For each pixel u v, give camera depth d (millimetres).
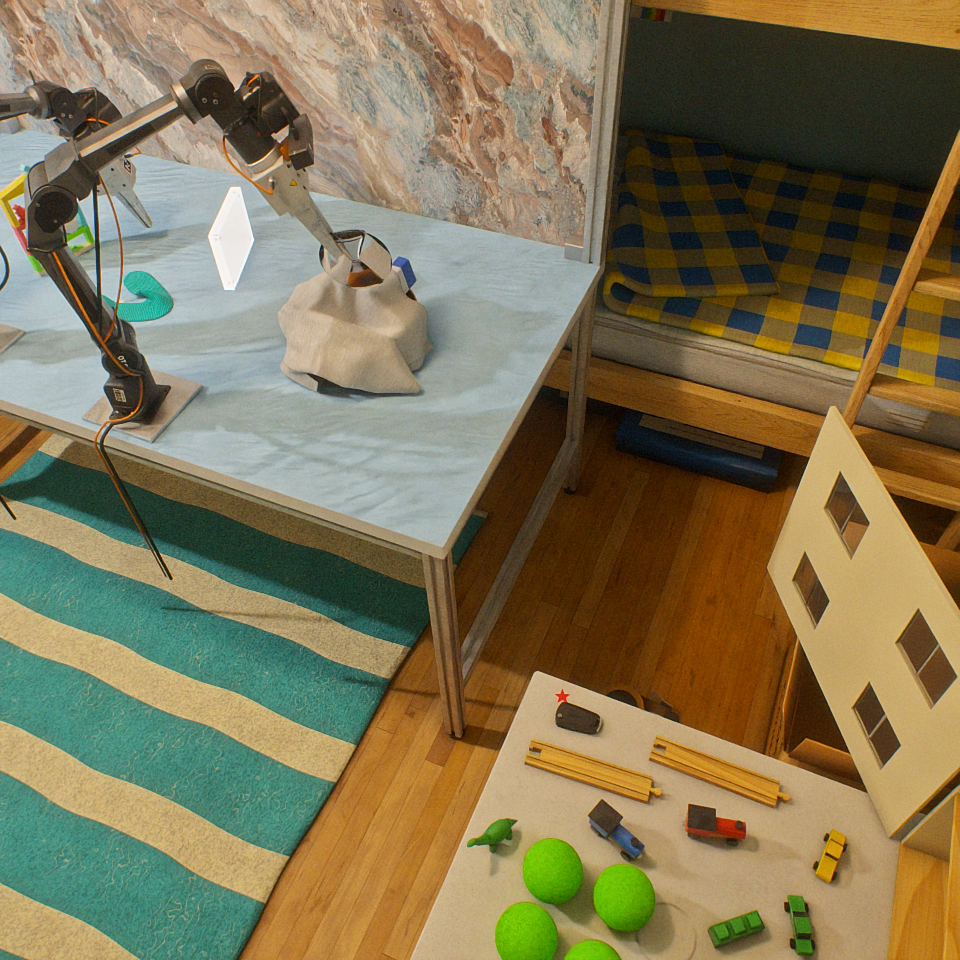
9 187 1668
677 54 2589
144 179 2041
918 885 1209
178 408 1508
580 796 1312
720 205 2395
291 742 1877
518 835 1277
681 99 2680
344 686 1959
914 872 1221
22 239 1723
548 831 1279
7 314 1711
